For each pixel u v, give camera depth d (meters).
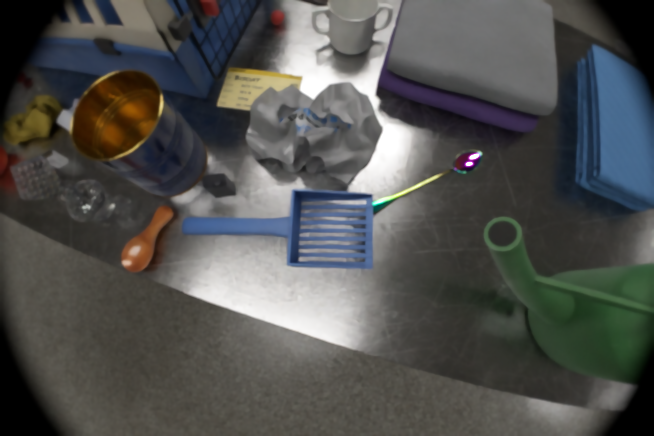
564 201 0.441
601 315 0.277
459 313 0.404
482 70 0.390
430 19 0.414
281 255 0.420
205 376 1.205
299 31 0.505
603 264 0.420
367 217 0.410
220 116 0.467
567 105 0.480
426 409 1.183
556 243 0.426
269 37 0.502
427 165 0.451
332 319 0.402
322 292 0.409
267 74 0.482
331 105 0.425
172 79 0.420
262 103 0.419
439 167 0.451
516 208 0.438
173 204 0.435
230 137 0.459
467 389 1.200
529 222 0.433
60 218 0.429
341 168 0.426
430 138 0.461
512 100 0.396
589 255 0.423
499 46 0.403
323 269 0.416
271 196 0.439
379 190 0.442
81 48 0.374
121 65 0.411
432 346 0.395
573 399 0.376
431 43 0.402
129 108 0.385
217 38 0.495
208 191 0.407
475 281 0.414
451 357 0.391
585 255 0.423
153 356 1.218
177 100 0.474
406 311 0.405
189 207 0.434
